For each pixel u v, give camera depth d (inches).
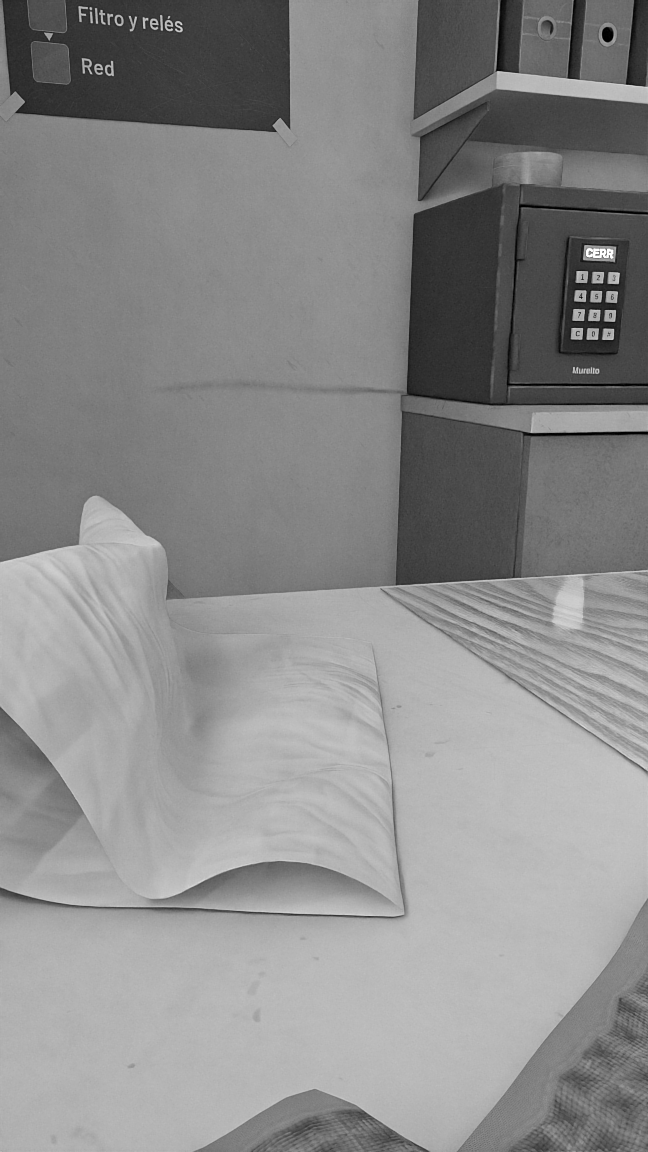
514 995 7.28
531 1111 6.02
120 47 54.66
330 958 7.67
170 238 57.92
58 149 54.96
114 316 58.00
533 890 8.69
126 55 54.84
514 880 8.85
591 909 8.42
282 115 58.16
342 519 65.67
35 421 58.07
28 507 59.14
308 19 57.38
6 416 57.50
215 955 7.69
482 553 54.49
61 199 55.61
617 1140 5.82
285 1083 6.38
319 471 64.33
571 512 50.52
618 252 52.99
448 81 55.11
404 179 61.38
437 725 12.47
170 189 57.26
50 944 7.80
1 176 54.41
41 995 7.20
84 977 7.40
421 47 58.42
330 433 63.92
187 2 55.15
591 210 52.64
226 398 61.25
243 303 60.15
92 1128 6.00
